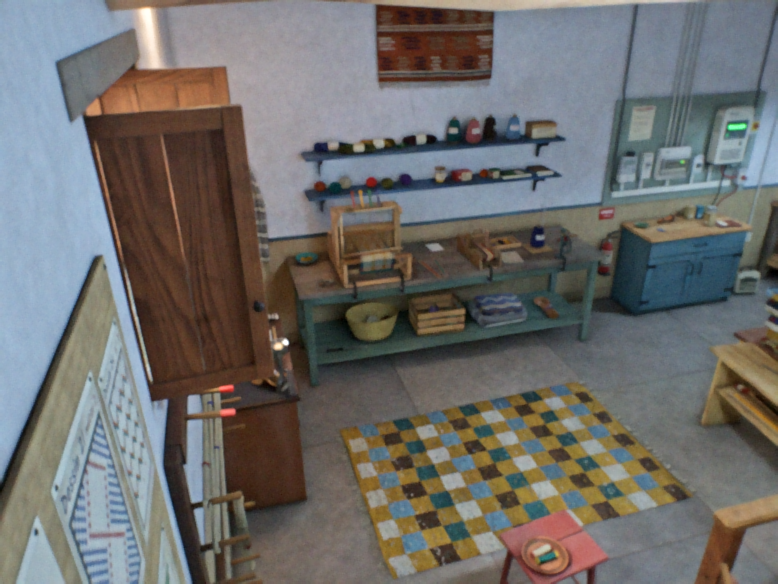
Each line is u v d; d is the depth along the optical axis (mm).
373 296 4278
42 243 774
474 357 4798
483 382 4489
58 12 1033
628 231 5300
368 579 2993
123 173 1227
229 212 1341
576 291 5568
